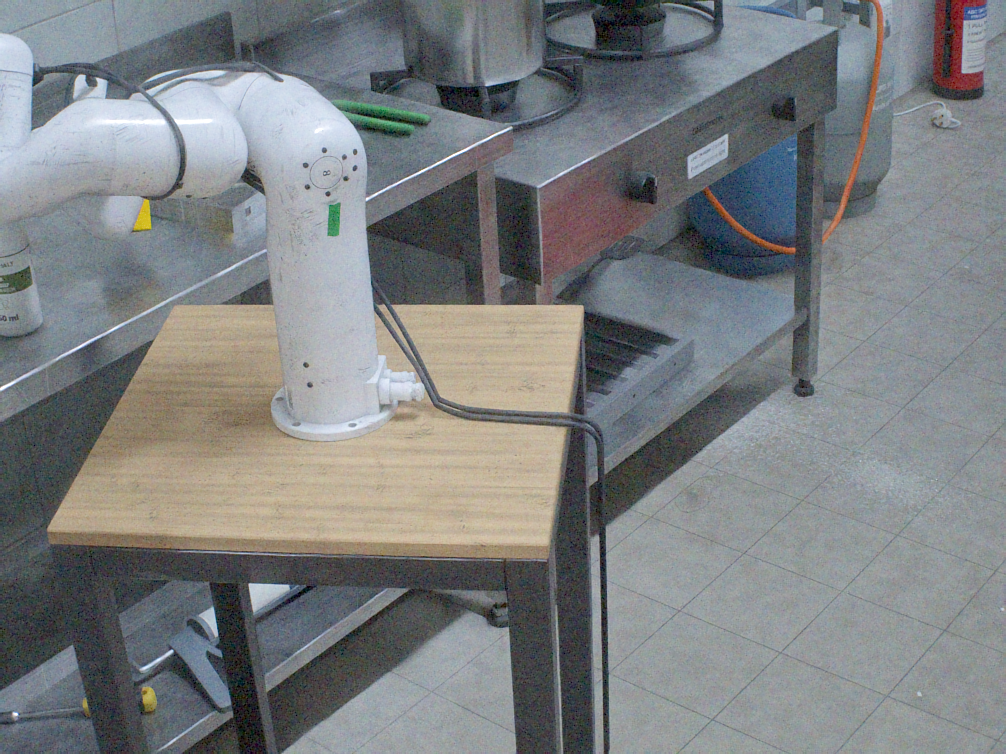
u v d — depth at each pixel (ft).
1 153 4.780
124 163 4.784
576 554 6.488
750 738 8.407
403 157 7.751
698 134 9.173
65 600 5.168
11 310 6.360
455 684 8.926
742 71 9.467
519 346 5.877
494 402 5.559
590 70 9.589
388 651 9.199
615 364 10.181
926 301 12.367
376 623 9.422
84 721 7.629
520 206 8.303
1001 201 13.860
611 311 11.049
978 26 15.611
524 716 5.169
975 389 11.230
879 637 9.029
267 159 5.025
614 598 9.500
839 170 13.365
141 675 7.912
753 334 10.677
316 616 8.265
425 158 7.727
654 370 10.073
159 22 8.889
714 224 12.696
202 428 5.517
